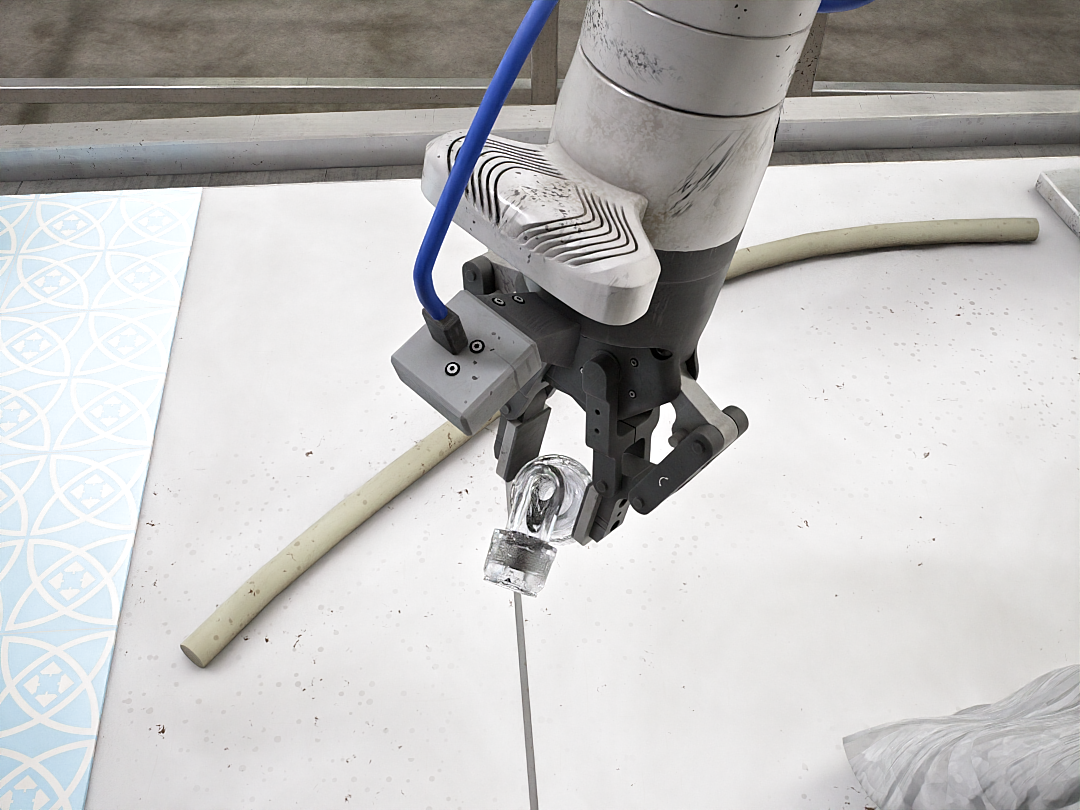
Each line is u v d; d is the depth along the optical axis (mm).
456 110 907
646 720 587
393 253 833
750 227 860
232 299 798
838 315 796
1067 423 730
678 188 356
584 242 335
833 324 789
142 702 589
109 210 859
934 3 2546
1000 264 836
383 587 639
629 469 466
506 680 602
